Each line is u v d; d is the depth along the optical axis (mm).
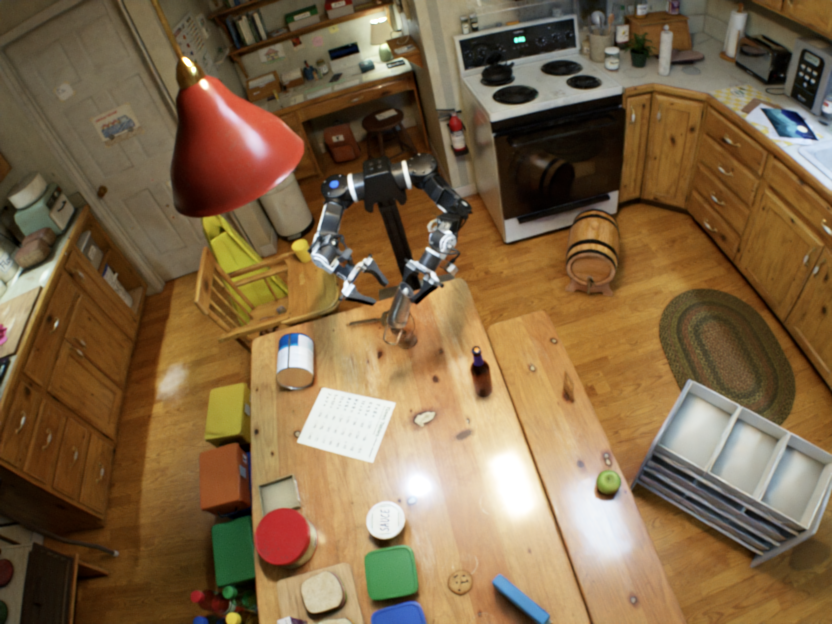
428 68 2670
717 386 2121
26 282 2262
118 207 2887
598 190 2775
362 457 1451
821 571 1476
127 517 2214
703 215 2601
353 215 3504
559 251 2897
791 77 1994
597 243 2390
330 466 1449
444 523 1275
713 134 2255
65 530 2158
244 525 1561
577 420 1713
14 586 1480
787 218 1899
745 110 2018
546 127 2387
